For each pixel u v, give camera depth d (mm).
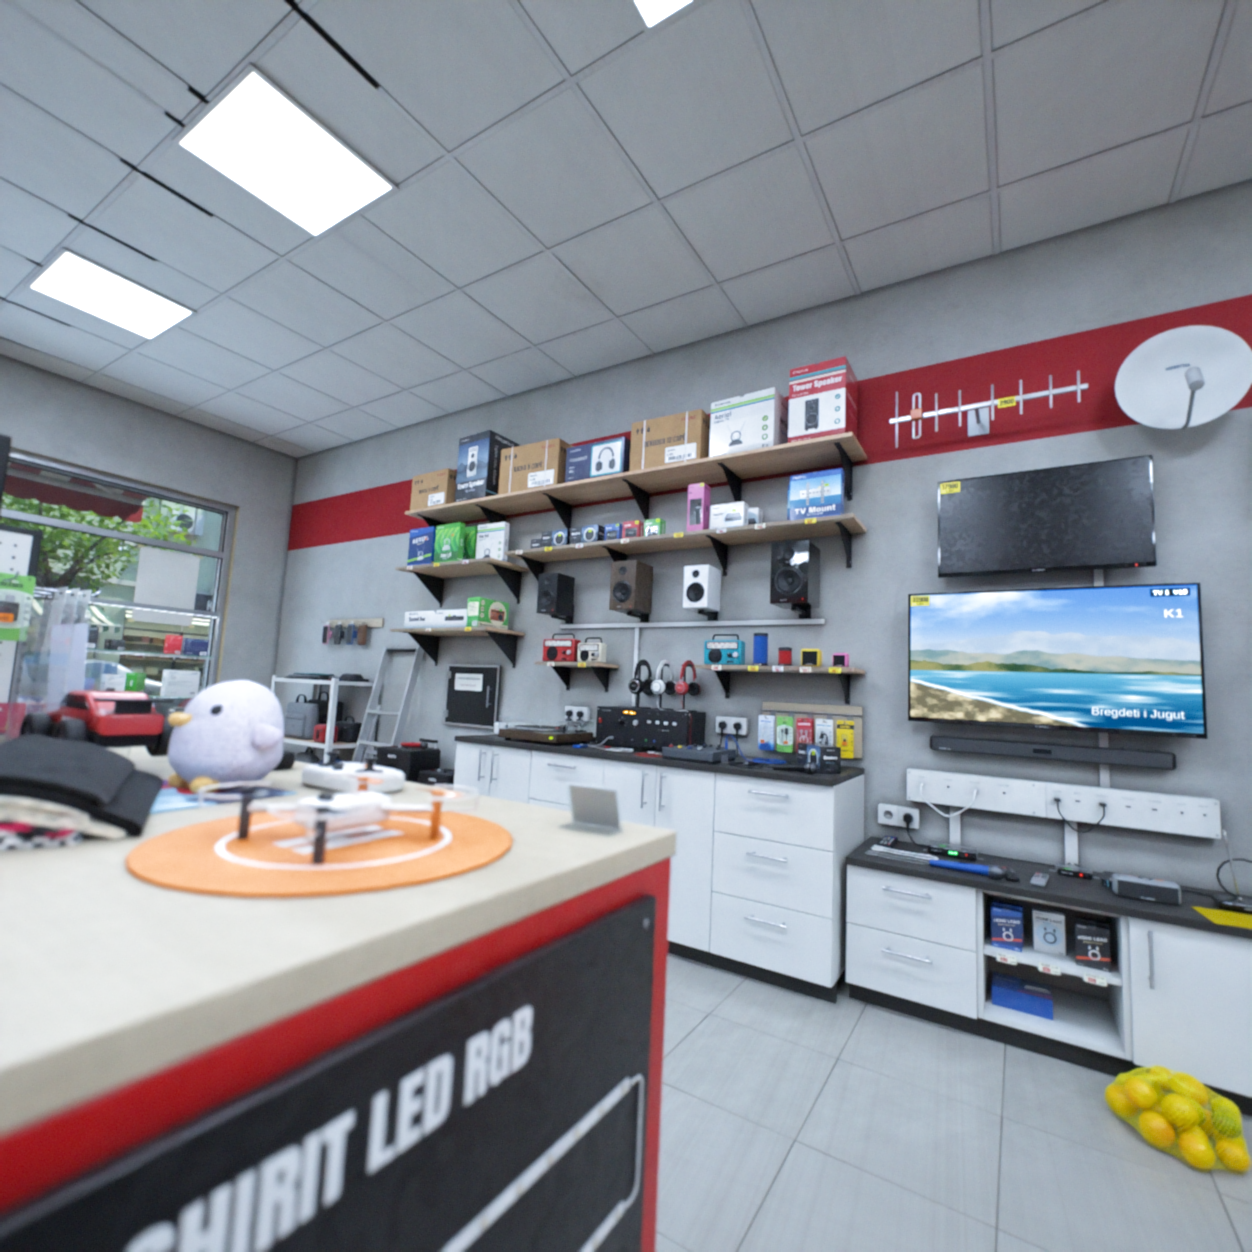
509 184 2541
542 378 4115
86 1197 231
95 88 2208
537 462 3758
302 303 3421
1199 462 2332
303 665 5405
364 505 5185
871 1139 1631
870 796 2818
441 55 2032
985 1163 1565
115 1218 239
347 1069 321
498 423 4421
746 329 3432
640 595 3379
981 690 2539
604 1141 515
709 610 3237
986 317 2784
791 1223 1357
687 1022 2168
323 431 5188
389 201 2662
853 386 2940
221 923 357
